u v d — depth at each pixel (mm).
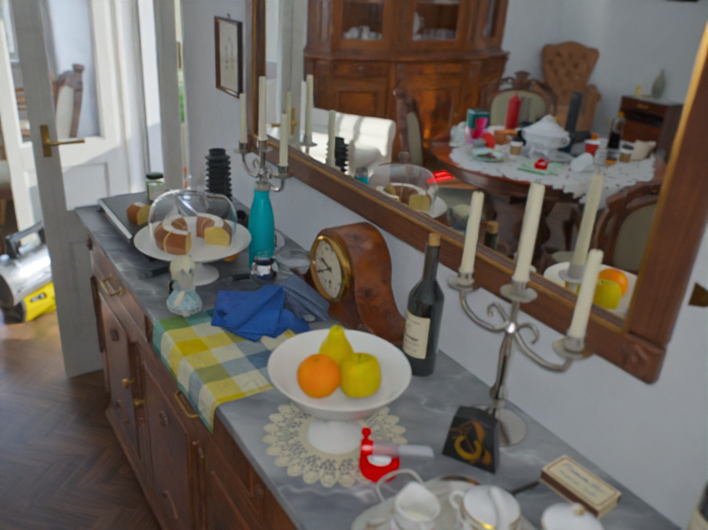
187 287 1499
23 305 3180
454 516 991
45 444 2459
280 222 2088
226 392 1301
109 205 2069
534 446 1212
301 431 1209
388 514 1028
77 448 2450
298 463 1134
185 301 1520
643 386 1071
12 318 3259
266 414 1249
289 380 1172
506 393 1214
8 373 2845
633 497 1108
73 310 2717
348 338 1251
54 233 2539
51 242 2546
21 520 2131
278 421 1233
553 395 1241
